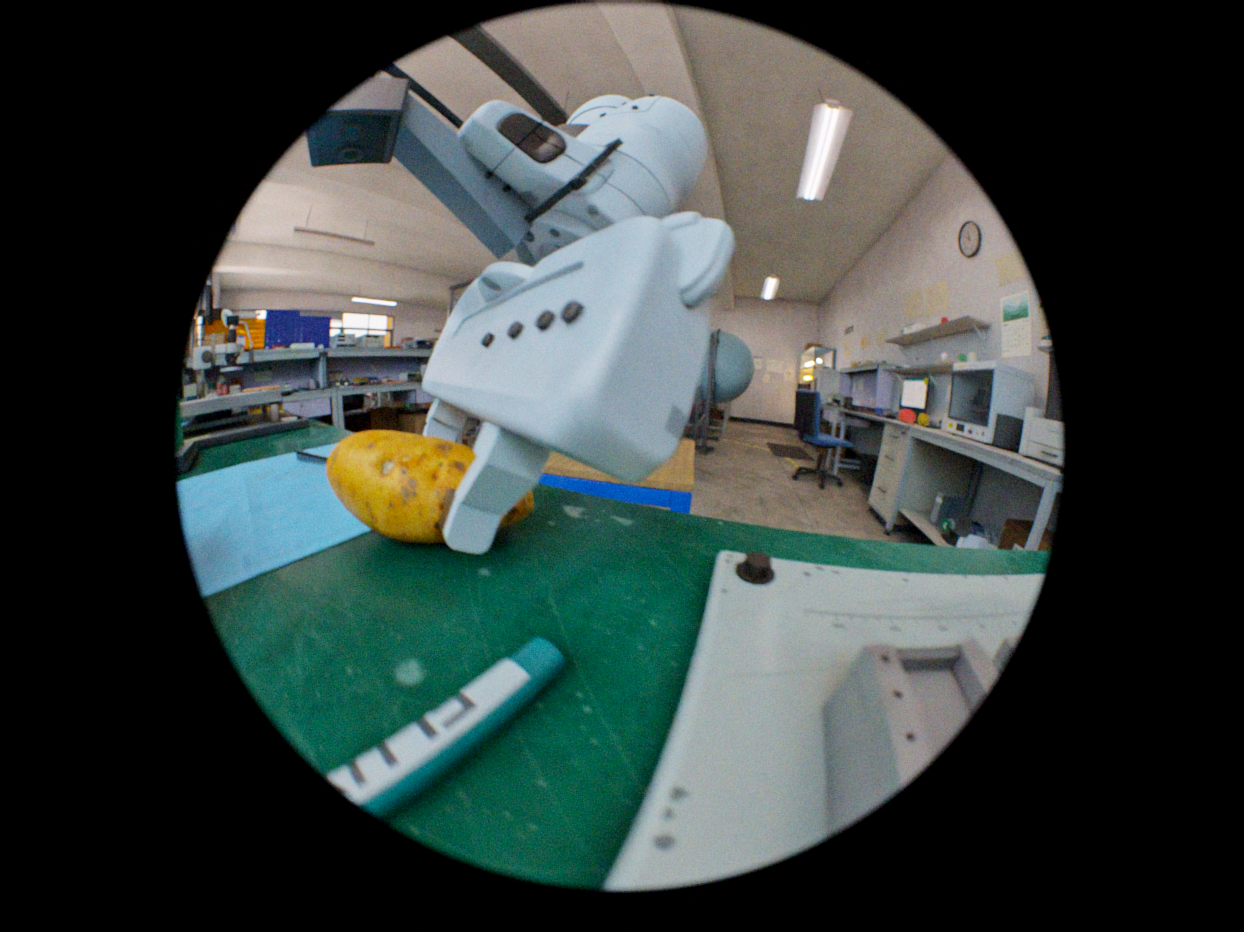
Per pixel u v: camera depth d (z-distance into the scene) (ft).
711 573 0.374
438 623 0.246
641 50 2.412
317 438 0.954
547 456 0.329
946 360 5.226
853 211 7.304
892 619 0.192
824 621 0.213
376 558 0.324
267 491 0.410
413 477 0.333
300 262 8.535
